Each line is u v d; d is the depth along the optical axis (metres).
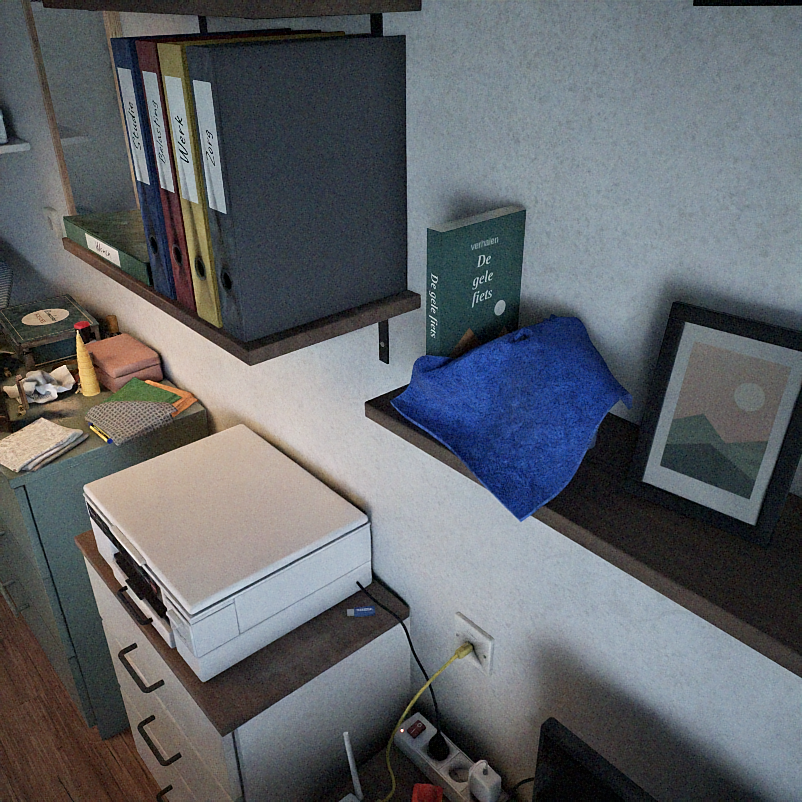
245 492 1.332
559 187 0.796
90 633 1.738
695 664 0.869
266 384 1.473
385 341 1.118
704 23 0.630
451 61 0.851
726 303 0.696
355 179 0.913
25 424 1.662
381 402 0.867
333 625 1.269
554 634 1.047
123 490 1.341
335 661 1.217
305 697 1.200
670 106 0.676
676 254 0.719
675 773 0.954
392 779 1.253
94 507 1.330
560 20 0.731
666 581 0.611
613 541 0.650
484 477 0.732
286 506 1.295
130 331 1.977
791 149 0.611
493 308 0.835
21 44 1.894
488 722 1.256
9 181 2.384
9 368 1.905
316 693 1.215
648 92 0.687
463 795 1.195
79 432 1.594
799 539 0.649
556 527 0.690
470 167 0.882
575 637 1.015
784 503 0.628
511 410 0.755
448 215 0.936
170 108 0.838
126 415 1.633
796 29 0.580
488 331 0.844
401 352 1.103
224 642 1.157
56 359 1.915
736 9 0.608
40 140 2.025
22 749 1.866
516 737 1.206
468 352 0.777
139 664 1.418
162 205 0.950
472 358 0.772
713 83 0.641
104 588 1.435
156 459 1.427
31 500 1.526
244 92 0.780
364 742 1.363
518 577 1.067
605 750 1.045
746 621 0.568
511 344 0.753
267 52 0.781
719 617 0.583
